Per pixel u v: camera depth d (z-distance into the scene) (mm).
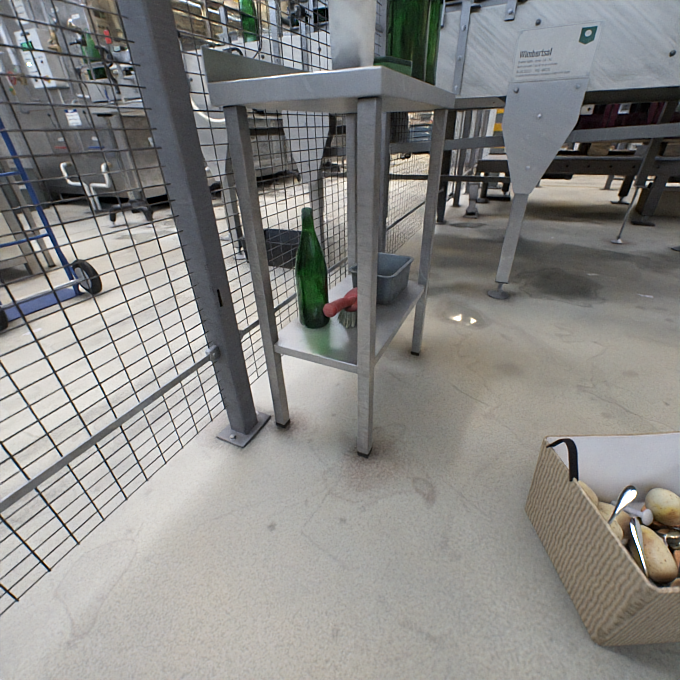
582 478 764
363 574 697
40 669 584
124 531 784
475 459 930
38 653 602
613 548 529
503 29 1290
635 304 1696
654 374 1224
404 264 1176
